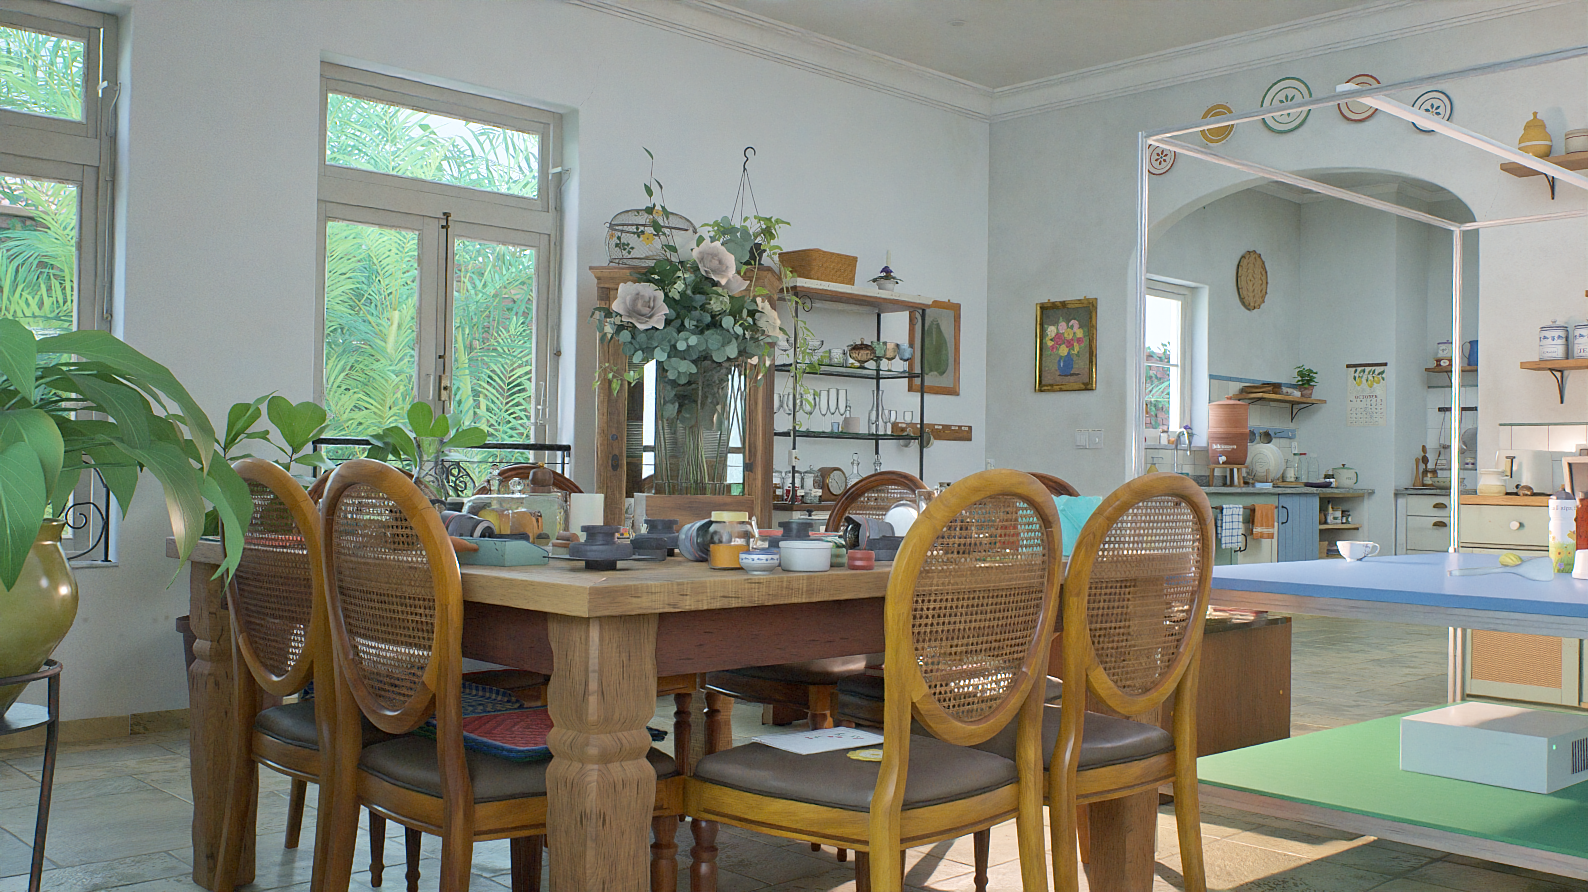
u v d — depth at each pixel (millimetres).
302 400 5388
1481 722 3483
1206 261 9925
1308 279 10826
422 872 3331
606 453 5963
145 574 4990
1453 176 6342
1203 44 7084
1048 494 2385
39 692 4751
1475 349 10323
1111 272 7631
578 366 6264
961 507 2219
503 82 5997
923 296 7254
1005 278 8145
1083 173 7774
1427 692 6440
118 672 4927
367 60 5574
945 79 7782
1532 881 3389
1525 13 6133
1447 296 10621
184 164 5082
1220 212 10057
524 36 6069
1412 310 10543
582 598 2060
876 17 6805
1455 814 3068
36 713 1389
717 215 6820
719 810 2408
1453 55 6351
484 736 2470
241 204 5225
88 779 4241
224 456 4864
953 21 6835
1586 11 5956
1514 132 6157
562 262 6337
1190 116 7305
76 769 4377
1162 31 6944
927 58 7462
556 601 2107
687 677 3843
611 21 6385
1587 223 5939
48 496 1194
